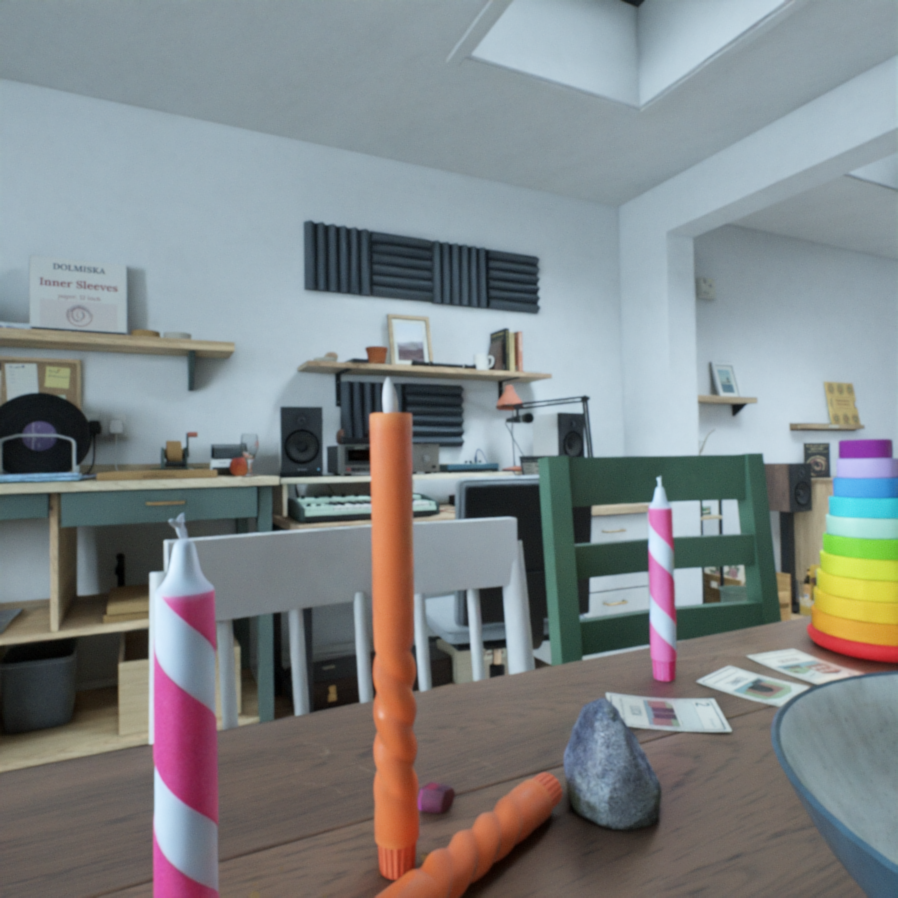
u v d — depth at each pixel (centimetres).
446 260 299.2
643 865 31.5
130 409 241.4
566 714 50.2
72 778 41.2
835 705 32.2
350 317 281.1
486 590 174.5
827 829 21.3
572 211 337.2
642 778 34.4
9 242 225.7
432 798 36.3
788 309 413.3
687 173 306.6
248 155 263.3
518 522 176.2
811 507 376.3
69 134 234.8
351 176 283.0
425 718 49.9
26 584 225.3
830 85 238.6
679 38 231.0
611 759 34.4
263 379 263.7
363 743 45.6
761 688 55.0
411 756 31.0
